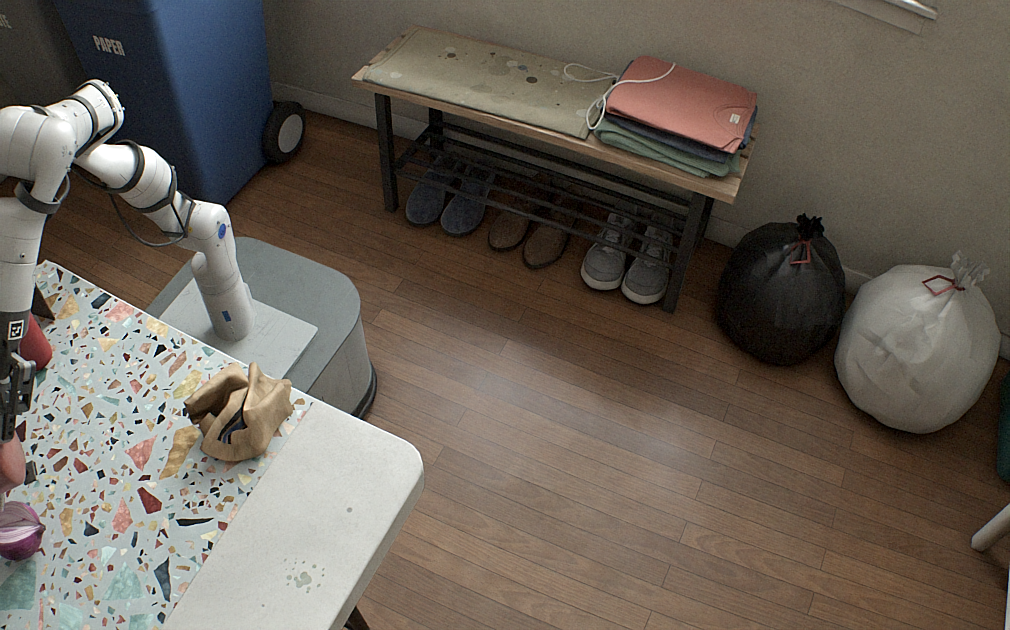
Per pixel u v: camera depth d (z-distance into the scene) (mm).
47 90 2048
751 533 1658
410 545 1618
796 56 1710
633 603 1552
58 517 831
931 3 1430
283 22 2327
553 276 2117
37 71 1988
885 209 1890
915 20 1479
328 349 1564
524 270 2126
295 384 1507
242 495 876
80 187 2309
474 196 2090
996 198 1690
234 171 2199
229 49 1925
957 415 1711
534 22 1970
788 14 1640
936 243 1878
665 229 2047
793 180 1970
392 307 2027
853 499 1711
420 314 2016
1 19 1851
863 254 2025
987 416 1867
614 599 1557
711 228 2201
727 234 2190
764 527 1667
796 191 1990
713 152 1664
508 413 1840
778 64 1749
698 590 1571
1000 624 1493
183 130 1904
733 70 1820
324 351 1561
